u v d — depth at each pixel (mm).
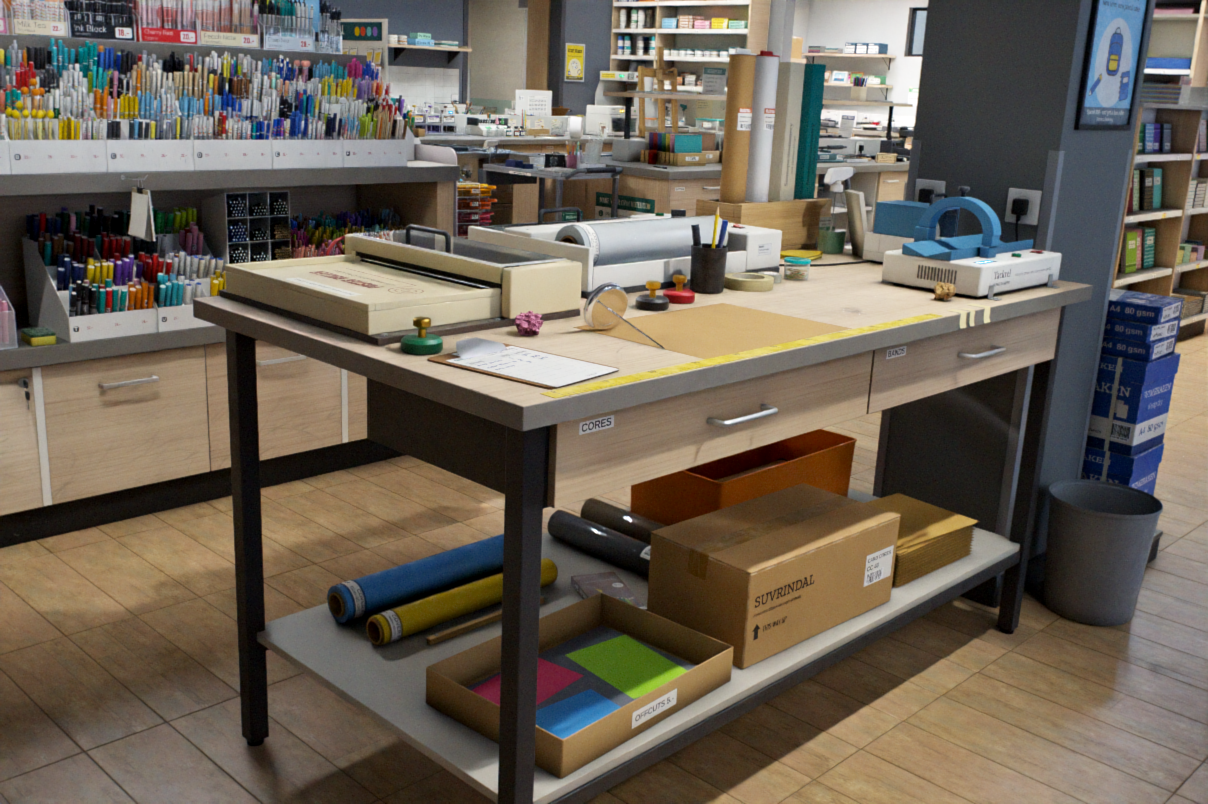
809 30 14641
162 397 3428
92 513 3407
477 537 3476
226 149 3418
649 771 2334
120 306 3273
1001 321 2549
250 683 2309
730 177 2995
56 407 3214
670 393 1745
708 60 11434
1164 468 4452
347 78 3788
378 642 2251
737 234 2651
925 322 2249
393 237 2385
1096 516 2991
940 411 3181
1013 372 3017
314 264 2253
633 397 1687
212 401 3545
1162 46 8816
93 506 3405
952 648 2916
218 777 2249
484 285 2076
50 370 3181
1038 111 2866
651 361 1815
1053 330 2755
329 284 2052
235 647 2753
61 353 3170
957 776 2367
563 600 2500
